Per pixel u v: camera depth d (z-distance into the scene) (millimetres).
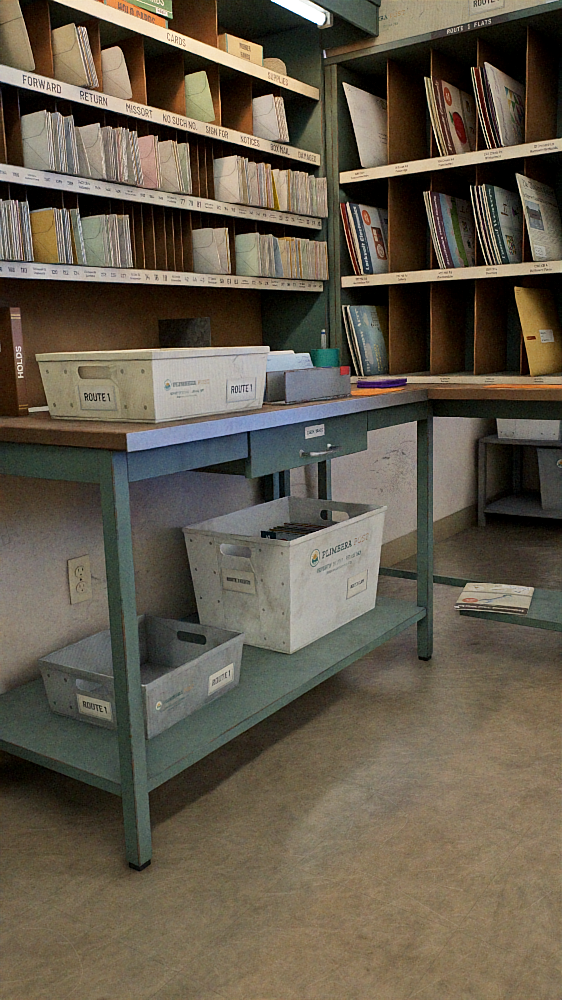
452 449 3866
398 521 3487
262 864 1523
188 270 2053
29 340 1898
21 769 1890
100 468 1388
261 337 2593
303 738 1995
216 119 2089
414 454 3556
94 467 1402
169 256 2007
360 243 2368
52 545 2026
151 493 2288
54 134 1623
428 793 1740
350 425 1971
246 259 2176
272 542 2021
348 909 1396
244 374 1633
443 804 1698
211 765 1882
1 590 1918
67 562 2064
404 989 1222
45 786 1815
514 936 1322
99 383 1506
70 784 1820
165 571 2359
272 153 2201
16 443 1506
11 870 1528
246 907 1409
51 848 1591
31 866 1538
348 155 2414
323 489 2890
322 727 2047
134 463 1414
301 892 1443
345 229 2405
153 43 1913
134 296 2148
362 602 2352
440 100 2218
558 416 2157
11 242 1556
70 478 1440
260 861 1531
